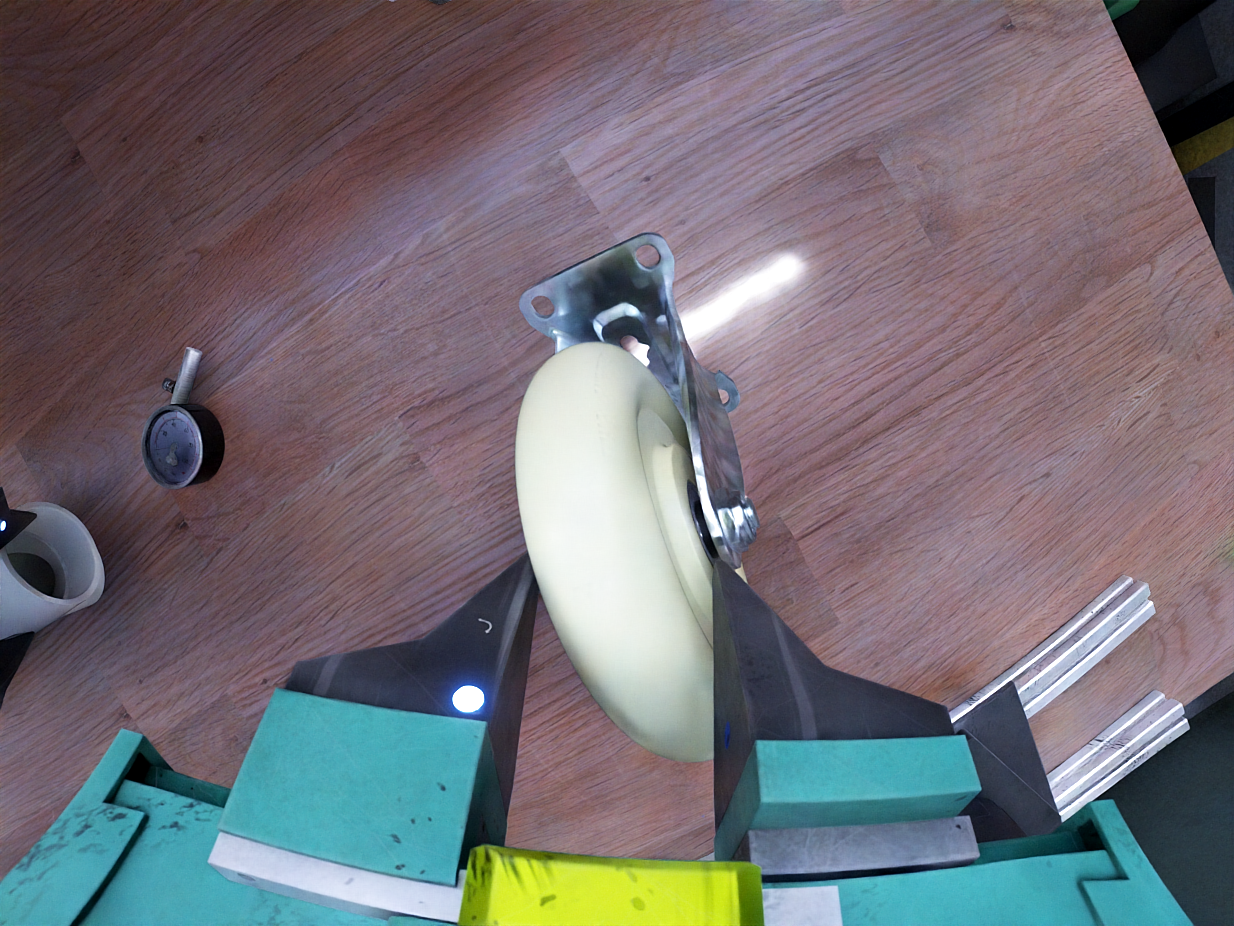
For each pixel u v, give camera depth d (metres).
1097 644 0.389
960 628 0.410
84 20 0.344
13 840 0.423
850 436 0.392
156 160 0.358
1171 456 0.399
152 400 0.380
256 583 0.397
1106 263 0.380
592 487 0.131
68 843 0.075
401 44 0.354
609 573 0.127
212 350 0.377
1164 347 0.388
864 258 0.379
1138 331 0.386
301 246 0.370
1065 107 0.365
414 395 0.384
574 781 0.417
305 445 0.386
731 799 0.106
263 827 0.075
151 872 0.074
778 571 0.402
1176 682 0.424
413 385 0.383
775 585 0.403
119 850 0.075
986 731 0.382
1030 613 0.410
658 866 0.067
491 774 0.100
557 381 0.149
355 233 0.371
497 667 0.109
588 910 0.061
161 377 0.378
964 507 0.399
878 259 0.379
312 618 0.400
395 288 0.376
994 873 0.083
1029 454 0.396
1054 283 0.381
